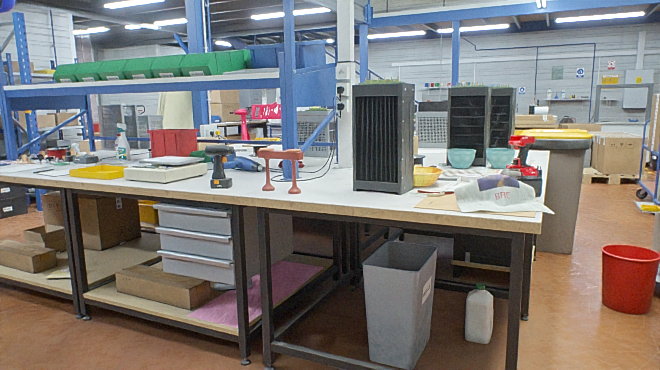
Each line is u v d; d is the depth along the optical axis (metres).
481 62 11.128
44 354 2.355
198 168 2.536
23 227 4.841
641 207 2.882
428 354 2.297
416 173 2.306
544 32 10.457
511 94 3.076
